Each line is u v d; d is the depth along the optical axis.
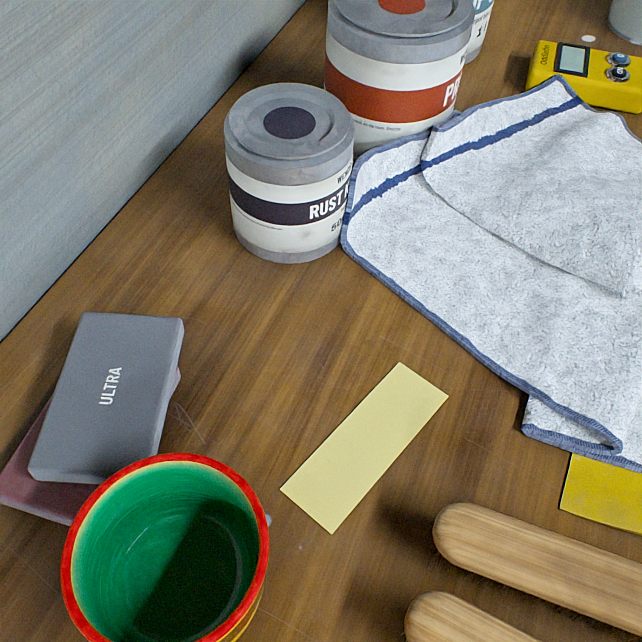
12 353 0.428
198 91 0.573
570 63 0.613
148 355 0.393
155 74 0.502
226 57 0.600
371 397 0.416
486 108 0.578
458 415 0.411
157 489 0.332
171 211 0.514
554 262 0.474
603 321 0.444
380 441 0.397
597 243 0.453
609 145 0.560
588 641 0.334
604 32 0.699
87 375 0.383
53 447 0.354
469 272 0.480
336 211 0.463
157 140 0.537
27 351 0.429
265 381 0.421
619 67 0.603
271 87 0.454
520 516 0.373
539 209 0.486
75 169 0.451
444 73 0.486
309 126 0.435
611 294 0.460
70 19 0.399
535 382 0.414
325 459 0.389
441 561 0.356
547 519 0.372
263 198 0.436
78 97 0.429
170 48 0.510
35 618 0.332
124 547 0.335
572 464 0.392
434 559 0.353
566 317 0.445
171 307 0.456
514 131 0.583
